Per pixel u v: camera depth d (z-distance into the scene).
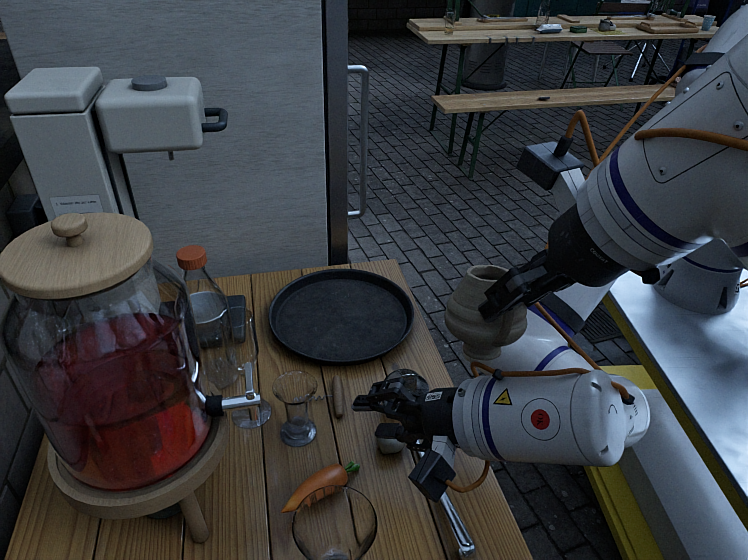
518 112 4.509
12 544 0.735
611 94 3.423
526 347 0.721
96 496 0.649
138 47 0.982
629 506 1.403
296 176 1.196
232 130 1.106
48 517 0.768
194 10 0.967
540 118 4.404
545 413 0.562
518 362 0.717
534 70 5.566
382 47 6.198
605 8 4.190
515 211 3.126
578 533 1.569
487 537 0.760
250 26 1.002
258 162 1.158
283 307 1.154
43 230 0.569
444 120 4.311
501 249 2.794
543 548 1.531
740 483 0.937
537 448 0.573
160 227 1.196
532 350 0.716
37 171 0.790
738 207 0.347
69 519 0.766
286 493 0.808
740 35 0.729
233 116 1.091
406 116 4.365
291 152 1.161
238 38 1.009
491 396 0.612
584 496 1.666
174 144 0.814
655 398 1.572
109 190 0.835
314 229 1.284
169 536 0.750
